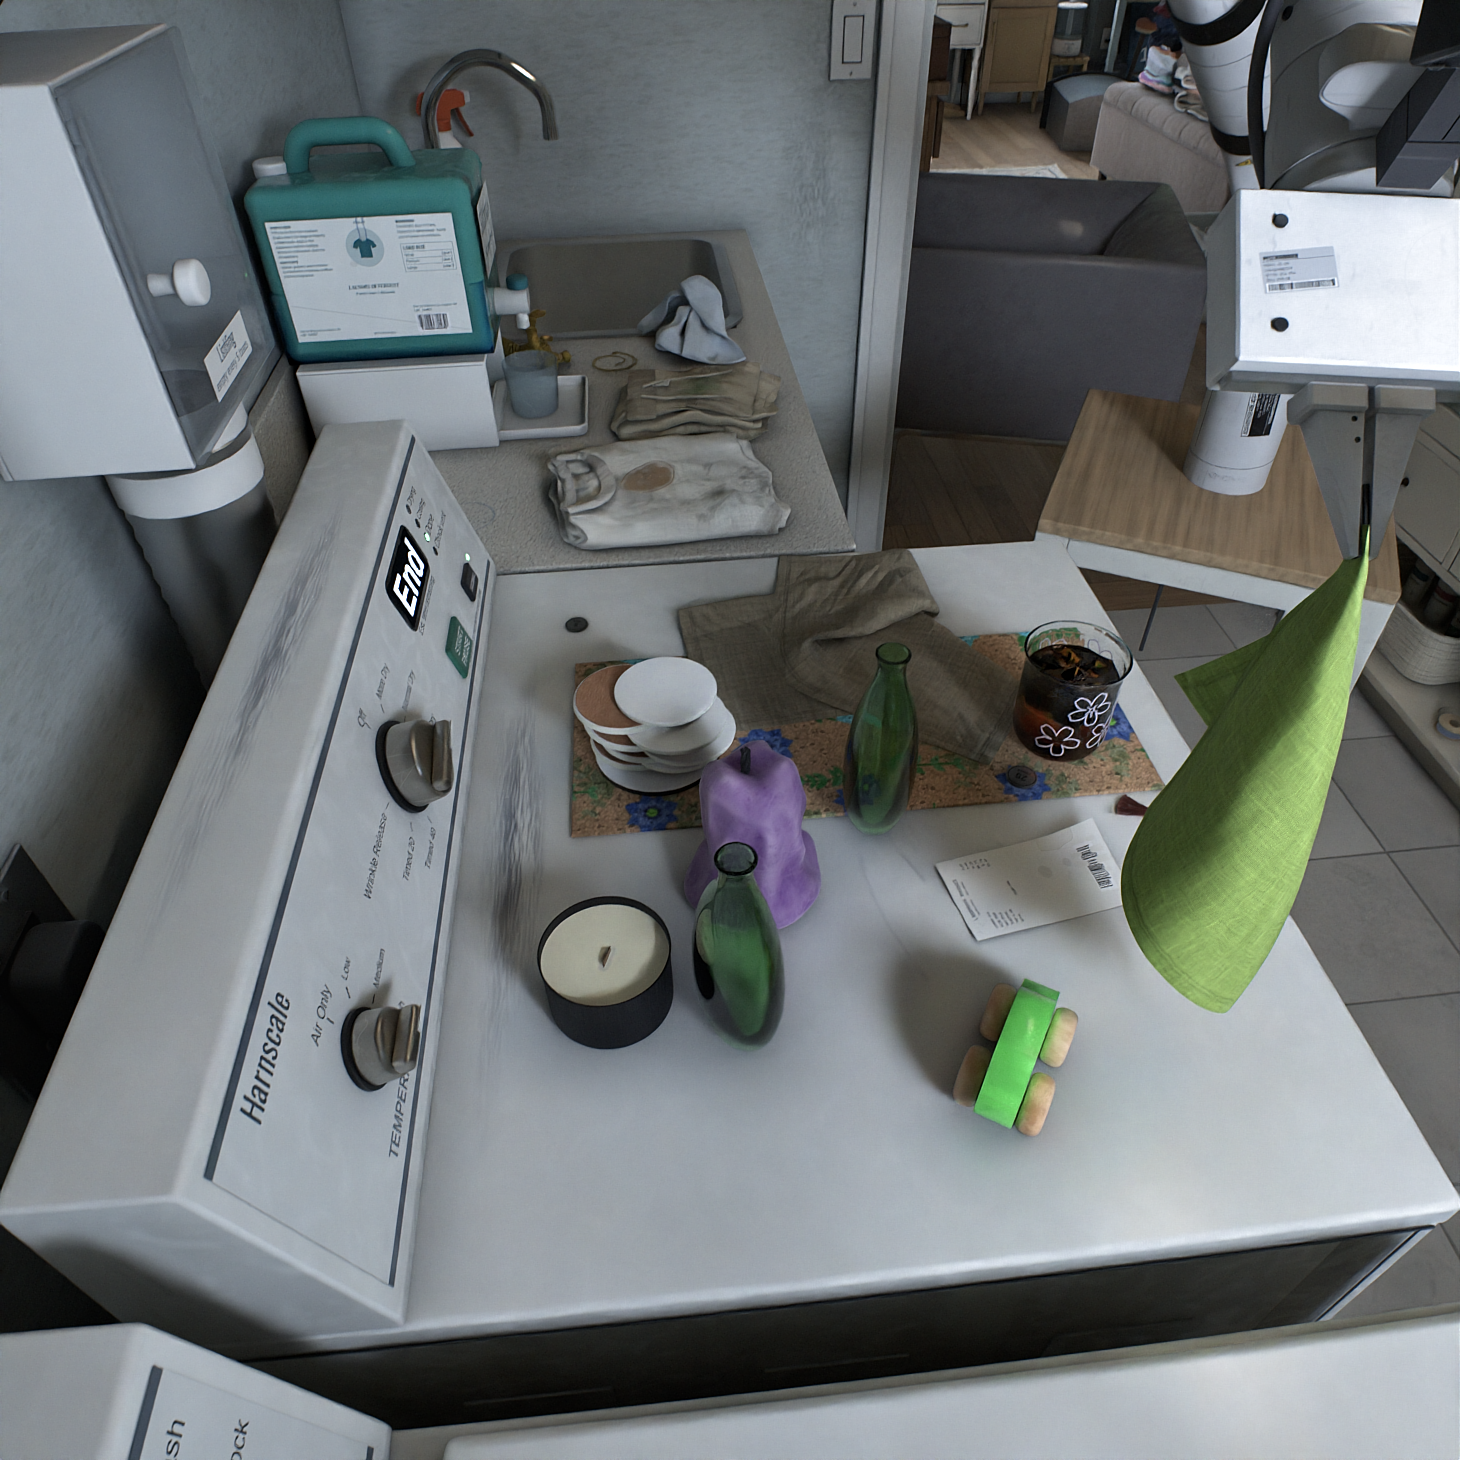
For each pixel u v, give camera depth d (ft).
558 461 3.691
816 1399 1.537
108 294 1.912
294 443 3.793
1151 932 1.787
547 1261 1.775
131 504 2.390
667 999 2.098
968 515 9.282
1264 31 1.486
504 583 3.303
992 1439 1.487
